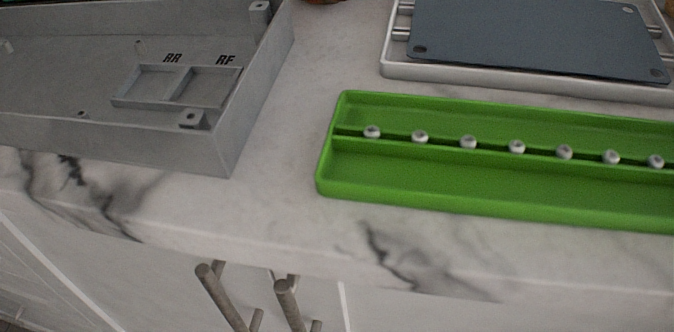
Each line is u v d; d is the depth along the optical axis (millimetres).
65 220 306
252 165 294
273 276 397
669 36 322
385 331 449
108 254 481
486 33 345
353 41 373
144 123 328
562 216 232
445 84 327
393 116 305
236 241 259
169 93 335
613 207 238
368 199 260
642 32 332
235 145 290
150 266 471
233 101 280
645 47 319
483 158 263
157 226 271
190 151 275
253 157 298
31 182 304
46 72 394
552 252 230
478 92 318
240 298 447
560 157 250
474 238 242
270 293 418
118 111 341
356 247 246
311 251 248
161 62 364
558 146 273
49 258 561
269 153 299
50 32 438
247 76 296
